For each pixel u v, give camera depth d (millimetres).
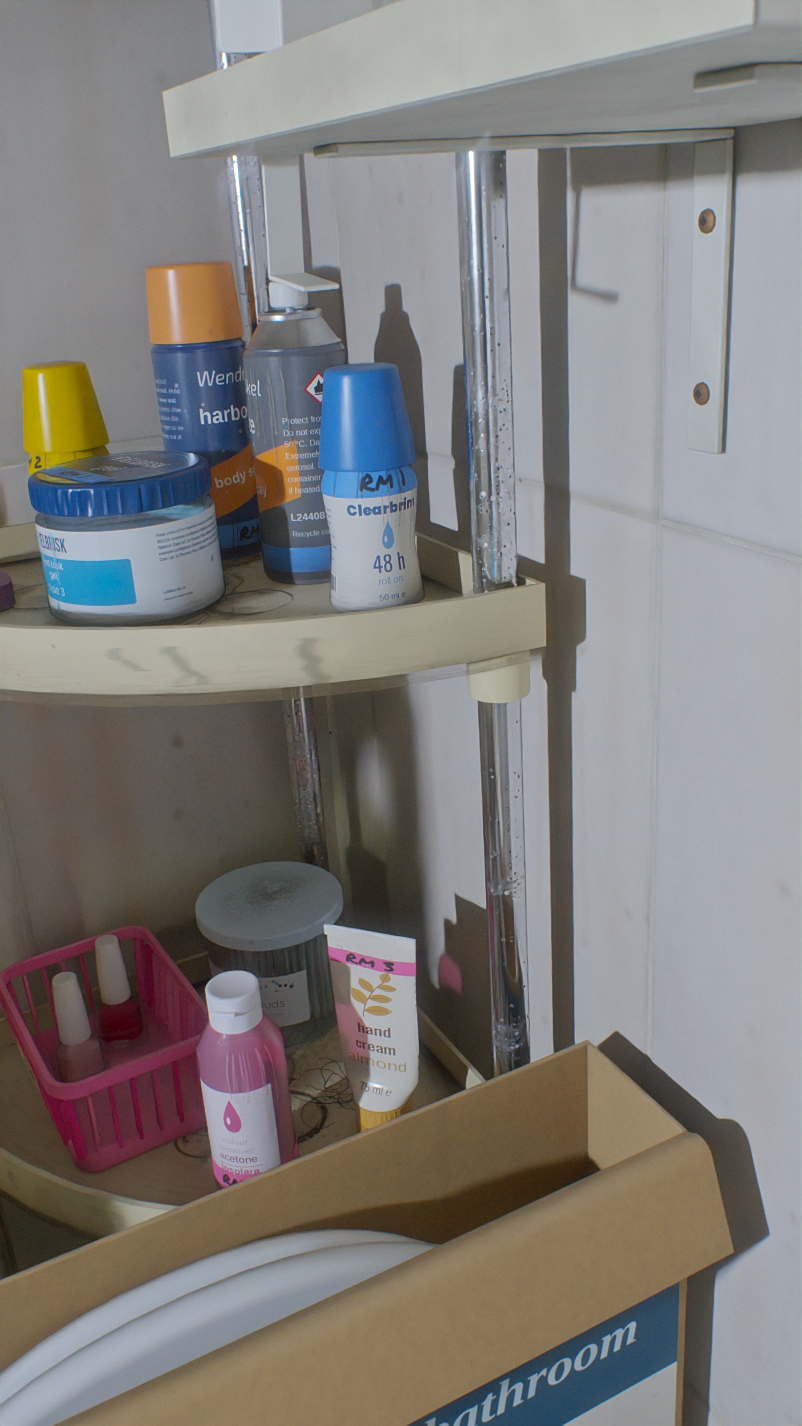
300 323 549
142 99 645
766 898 455
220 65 618
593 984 587
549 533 531
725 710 451
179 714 767
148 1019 765
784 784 432
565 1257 455
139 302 677
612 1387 530
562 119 292
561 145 355
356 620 474
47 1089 621
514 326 518
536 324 503
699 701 464
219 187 678
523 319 511
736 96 257
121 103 641
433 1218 547
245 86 292
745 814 455
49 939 775
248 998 583
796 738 421
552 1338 451
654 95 240
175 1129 661
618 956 560
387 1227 536
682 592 458
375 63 235
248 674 478
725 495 425
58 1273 461
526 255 498
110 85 636
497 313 456
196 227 679
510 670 507
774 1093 478
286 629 471
